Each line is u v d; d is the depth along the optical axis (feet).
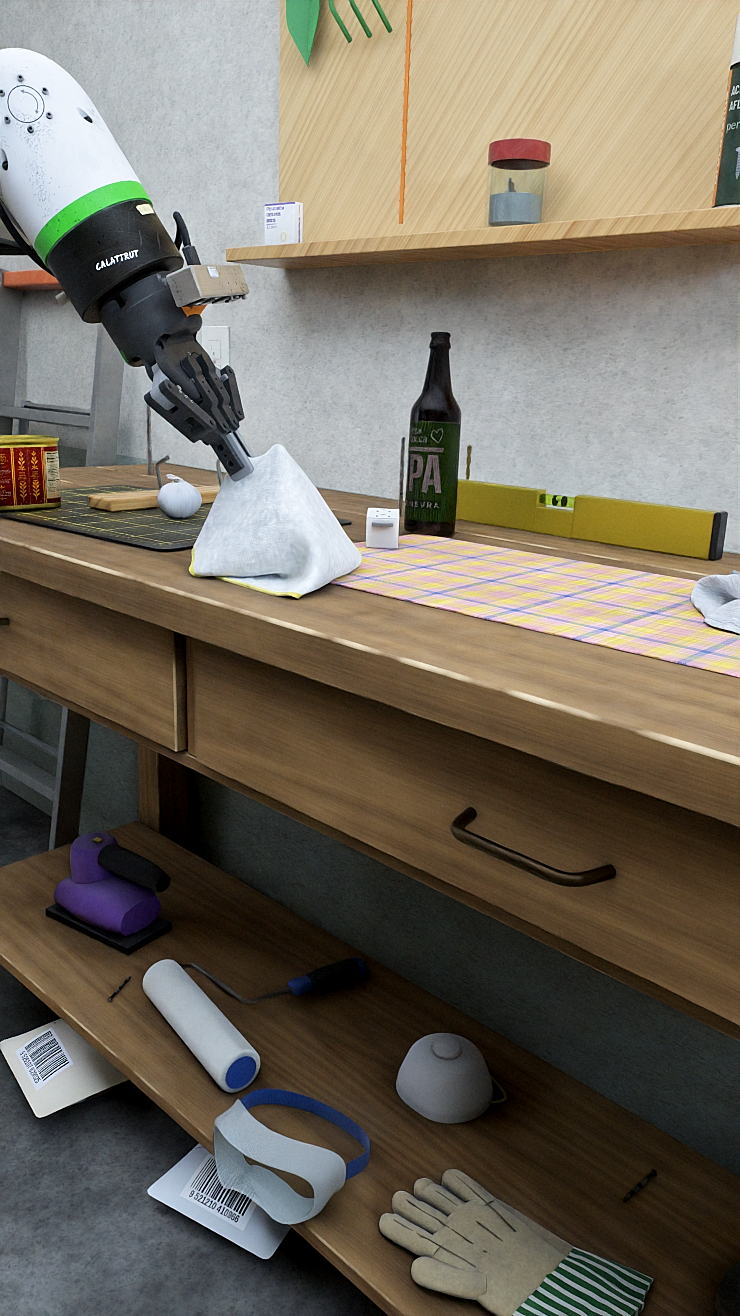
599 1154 3.801
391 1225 3.370
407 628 2.421
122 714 3.234
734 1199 3.627
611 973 2.092
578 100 3.721
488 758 2.176
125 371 6.147
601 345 3.877
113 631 3.178
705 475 3.680
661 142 3.533
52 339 6.665
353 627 2.411
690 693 2.005
